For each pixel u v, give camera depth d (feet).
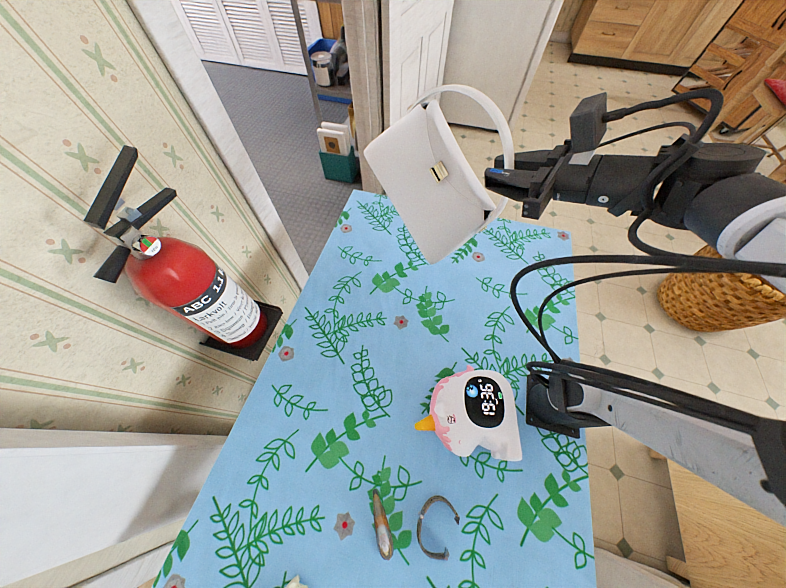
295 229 5.419
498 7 5.160
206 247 1.817
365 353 1.759
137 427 1.652
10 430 0.996
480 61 5.916
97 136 1.146
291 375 1.687
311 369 1.706
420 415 1.577
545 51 9.673
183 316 1.461
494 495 1.392
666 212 0.917
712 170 0.802
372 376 1.686
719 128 7.288
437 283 2.027
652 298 4.674
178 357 1.816
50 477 1.008
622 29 8.113
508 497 1.388
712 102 0.736
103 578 1.636
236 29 8.115
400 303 1.942
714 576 2.520
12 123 0.926
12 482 0.907
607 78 8.678
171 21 1.269
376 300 1.953
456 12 5.377
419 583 1.230
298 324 1.857
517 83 6.059
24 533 0.973
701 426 0.722
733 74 6.620
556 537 1.311
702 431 0.708
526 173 1.156
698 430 0.716
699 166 0.819
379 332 1.831
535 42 5.423
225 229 1.936
